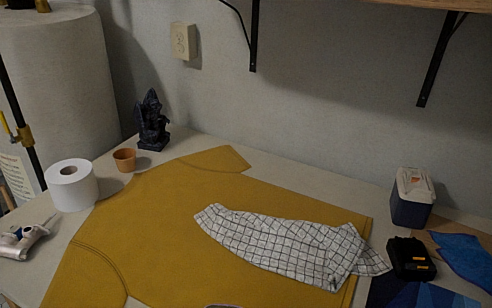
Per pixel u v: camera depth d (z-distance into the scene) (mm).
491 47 751
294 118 1082
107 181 1010
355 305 686
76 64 1009
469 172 901
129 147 1068
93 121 1128
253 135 1194
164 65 1238
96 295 683
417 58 833
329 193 992
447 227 878
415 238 789
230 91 1152
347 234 774
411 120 910
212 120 1253
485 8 449
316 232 777
